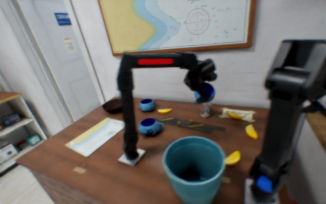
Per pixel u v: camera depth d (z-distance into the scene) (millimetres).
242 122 842
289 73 320
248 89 942
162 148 744
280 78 328
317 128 729
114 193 568
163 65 564
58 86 2042
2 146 2000
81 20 1213
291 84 311
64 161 753
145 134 824
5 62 2008
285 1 703
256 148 668
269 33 779
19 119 2163
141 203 522
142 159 698
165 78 1144
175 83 1129
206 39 889
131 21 1024
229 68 931
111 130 933
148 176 614
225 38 848
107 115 1122
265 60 838
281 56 334
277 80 333
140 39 1057
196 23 872
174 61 569
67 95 2137
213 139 753
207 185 391
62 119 2140
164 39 989
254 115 885
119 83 530
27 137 2496
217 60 938
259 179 455
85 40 1289
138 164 675
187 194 418
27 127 2427
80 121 1095
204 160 555
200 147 544
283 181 420
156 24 966
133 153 680
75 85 2241
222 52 907
